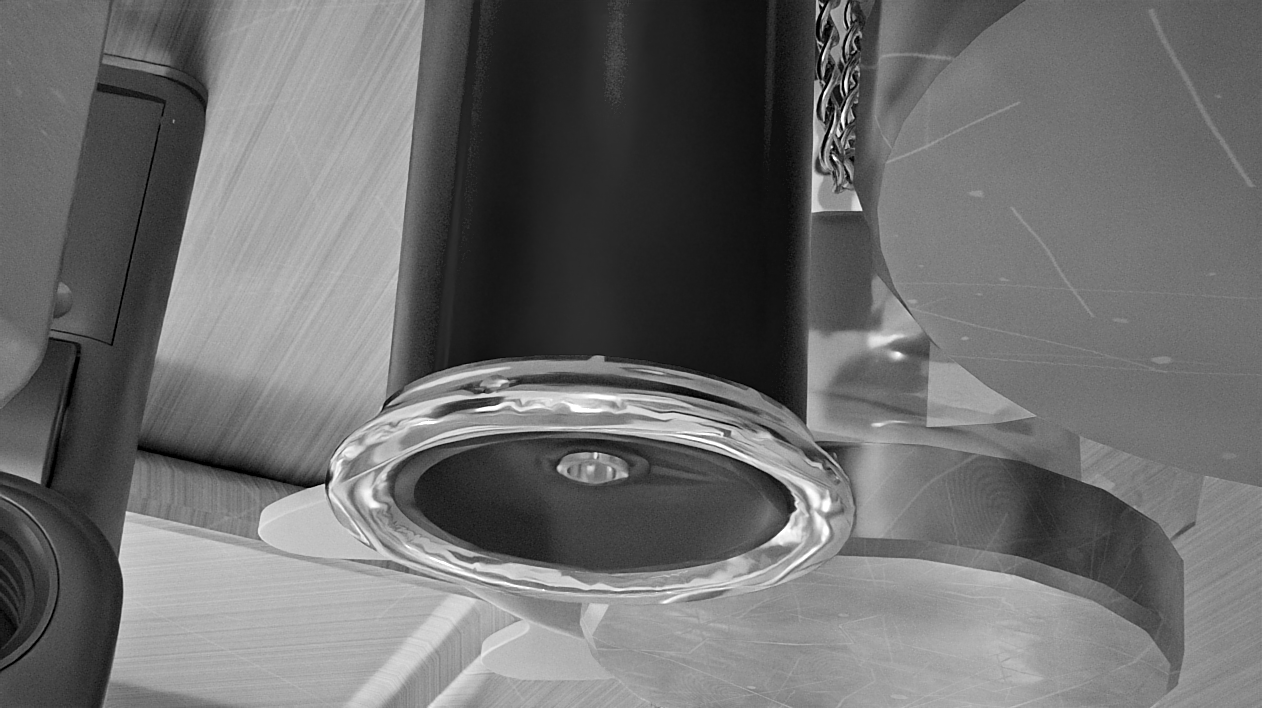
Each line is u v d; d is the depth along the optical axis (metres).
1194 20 0.139
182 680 0.722
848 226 0.423
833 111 0.271
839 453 0.286
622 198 0.233
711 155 0.237
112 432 0.400
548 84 0.239
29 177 0.083
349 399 0.553
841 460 0.285
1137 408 0.181
